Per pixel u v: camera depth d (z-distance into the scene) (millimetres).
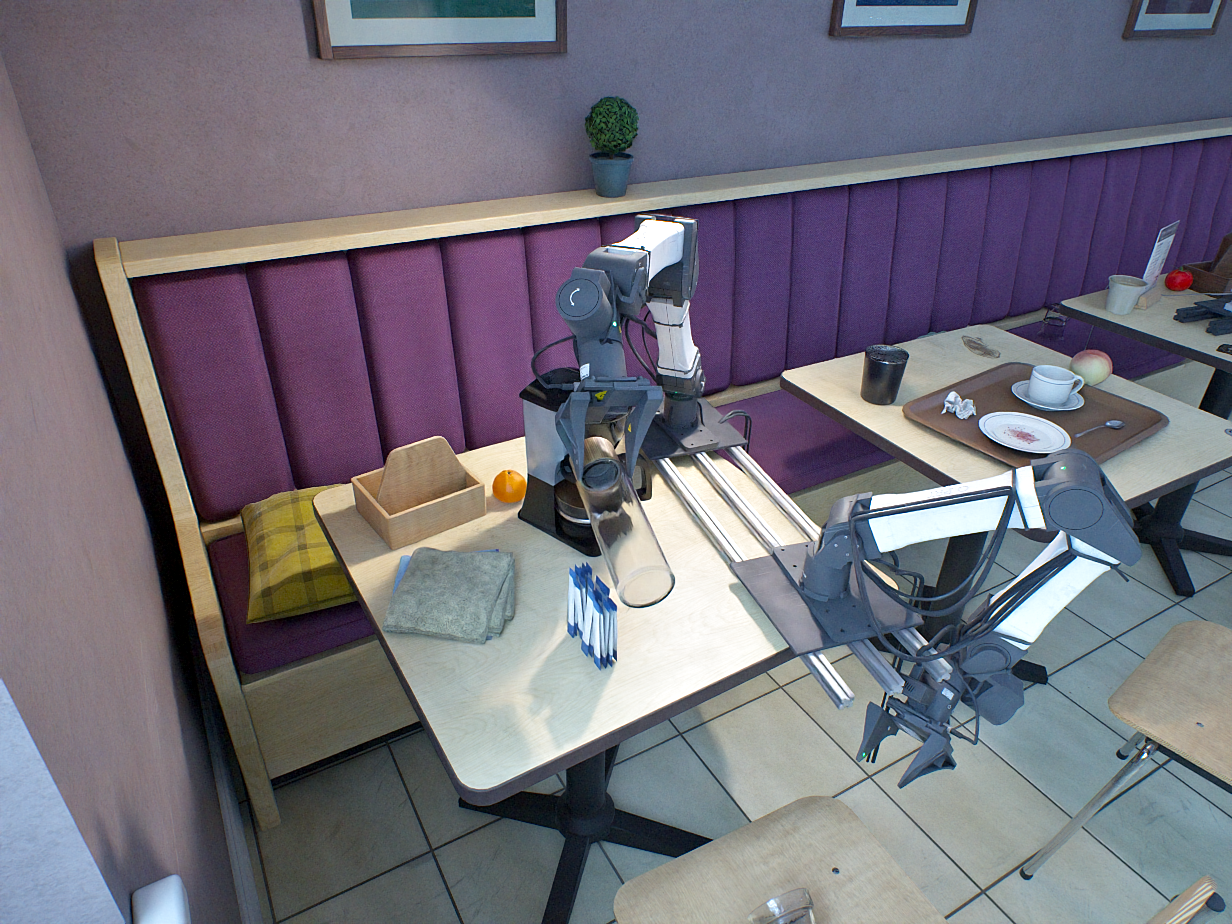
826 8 2164
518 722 978
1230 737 1344
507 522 1332
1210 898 743
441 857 1618
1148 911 1548
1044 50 2645
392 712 1745
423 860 1612
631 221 2019
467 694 1015
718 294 2232
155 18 1472
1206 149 3169
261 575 1532
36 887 539
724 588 1198
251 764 1568
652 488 1427
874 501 1071
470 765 924
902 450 1562
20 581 563
